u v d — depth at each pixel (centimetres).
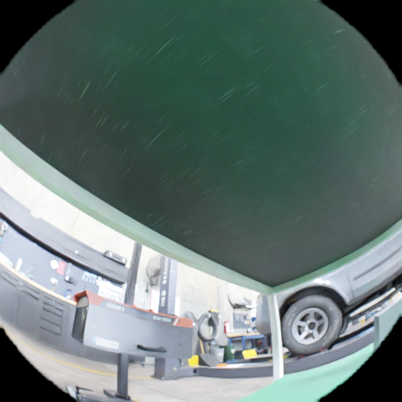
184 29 23.1
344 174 44.8
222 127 37.5
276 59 26.3
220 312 550.9
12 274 163.6
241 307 644.5
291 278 102.6
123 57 26.2
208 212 56.7
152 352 64.1
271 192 50.6
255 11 19.5
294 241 69.9
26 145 37.2
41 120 32.9
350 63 22.5
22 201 267.9
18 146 35.1
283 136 38.3
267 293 107.8
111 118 35.3
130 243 444.4
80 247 315.4
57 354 126.4
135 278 112.9
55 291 249.8
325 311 162.1
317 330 165.0
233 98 32.9
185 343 77.8
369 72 21.9
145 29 22.6
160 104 33.8
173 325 80.1
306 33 20.8
